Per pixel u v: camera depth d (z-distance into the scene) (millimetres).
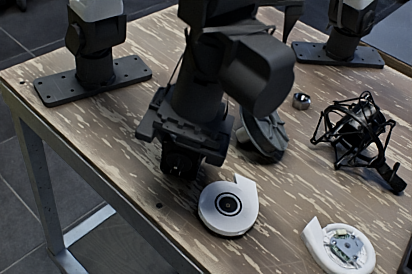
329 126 666
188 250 504
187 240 514
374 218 578
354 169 644
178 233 519
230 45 369
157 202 549
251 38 372
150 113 484
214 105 449
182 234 519
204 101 438
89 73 666
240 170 610
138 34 846
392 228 570
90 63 652
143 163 595
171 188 569
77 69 676
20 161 1554
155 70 764
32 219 1384
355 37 815
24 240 1326
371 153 676
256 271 496
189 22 379
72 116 646
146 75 730
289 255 518
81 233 1160
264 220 551
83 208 1441
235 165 616
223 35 371
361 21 767
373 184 626
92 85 679
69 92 670
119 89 710
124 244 1153
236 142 653
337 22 786
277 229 543
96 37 597
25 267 1262
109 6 579
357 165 625
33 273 1252
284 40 549
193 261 506
